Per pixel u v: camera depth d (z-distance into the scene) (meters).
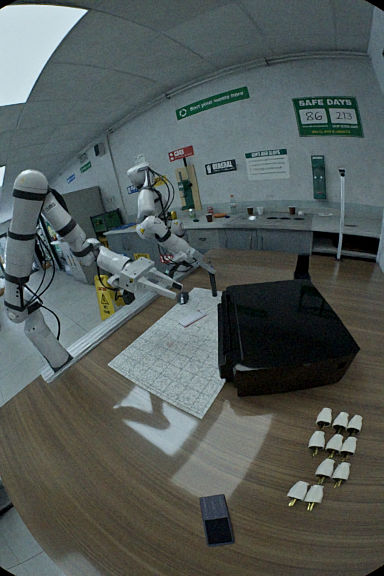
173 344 0.708
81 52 0.510
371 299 0.675
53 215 0.457
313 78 0.780
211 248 1.771
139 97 1.532
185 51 0.784
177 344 0.705
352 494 0.149
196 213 2.304
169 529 0.179
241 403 0.457
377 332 0.516
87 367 0.658
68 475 0.285
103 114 1.723
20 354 1.842
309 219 1.341
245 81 1.106
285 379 0.407
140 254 2.418
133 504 0.236
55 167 3.177
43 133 1.563
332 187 1.324
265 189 1.710
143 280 0.568
